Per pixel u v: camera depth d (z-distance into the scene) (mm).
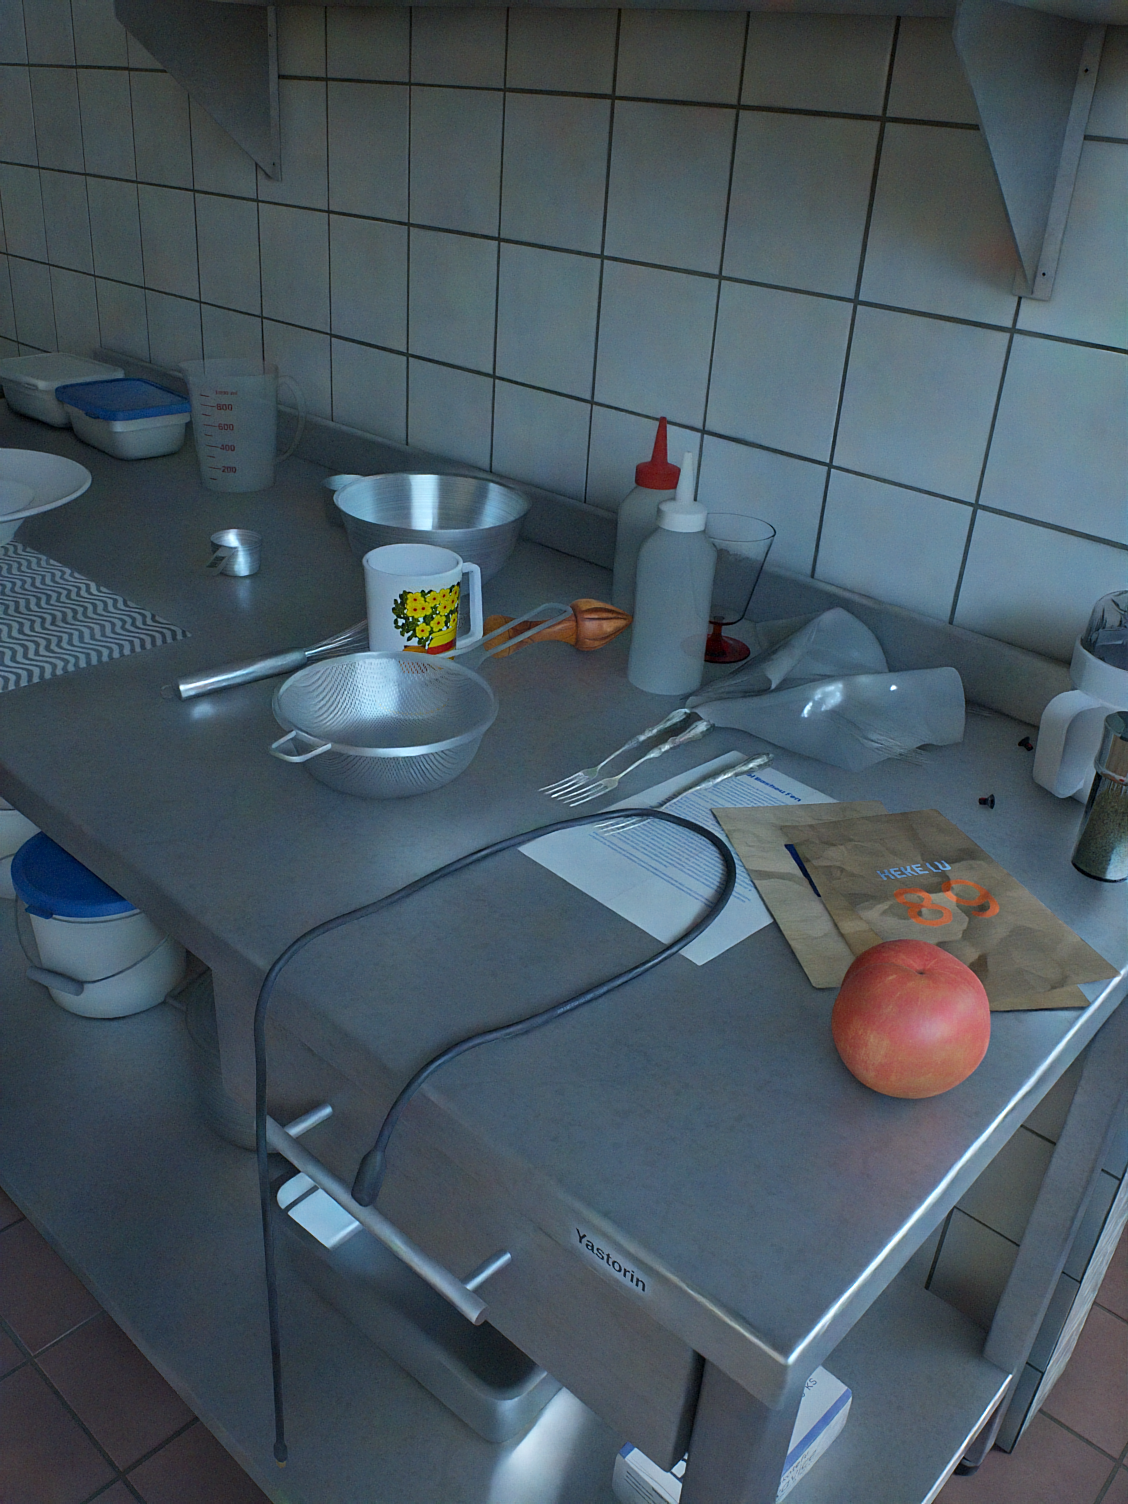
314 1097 804
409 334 1503
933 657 1142
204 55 1449
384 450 1573
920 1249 1405
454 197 1384
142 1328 1267
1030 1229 1207
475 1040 675
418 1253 694
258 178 1601
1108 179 930
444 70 1335
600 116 1221
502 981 740
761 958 775
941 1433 1219
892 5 907
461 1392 1165
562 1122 642
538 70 1253
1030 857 900
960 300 1038
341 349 1596
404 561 1034
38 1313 1494
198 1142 1498
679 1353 621
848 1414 1232
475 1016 711
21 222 2050
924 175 1024
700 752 1012
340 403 1631
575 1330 680
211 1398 1204
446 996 725
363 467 1611
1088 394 992
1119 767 834
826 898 832
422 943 767
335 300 1574
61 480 1375
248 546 1279
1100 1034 1089
